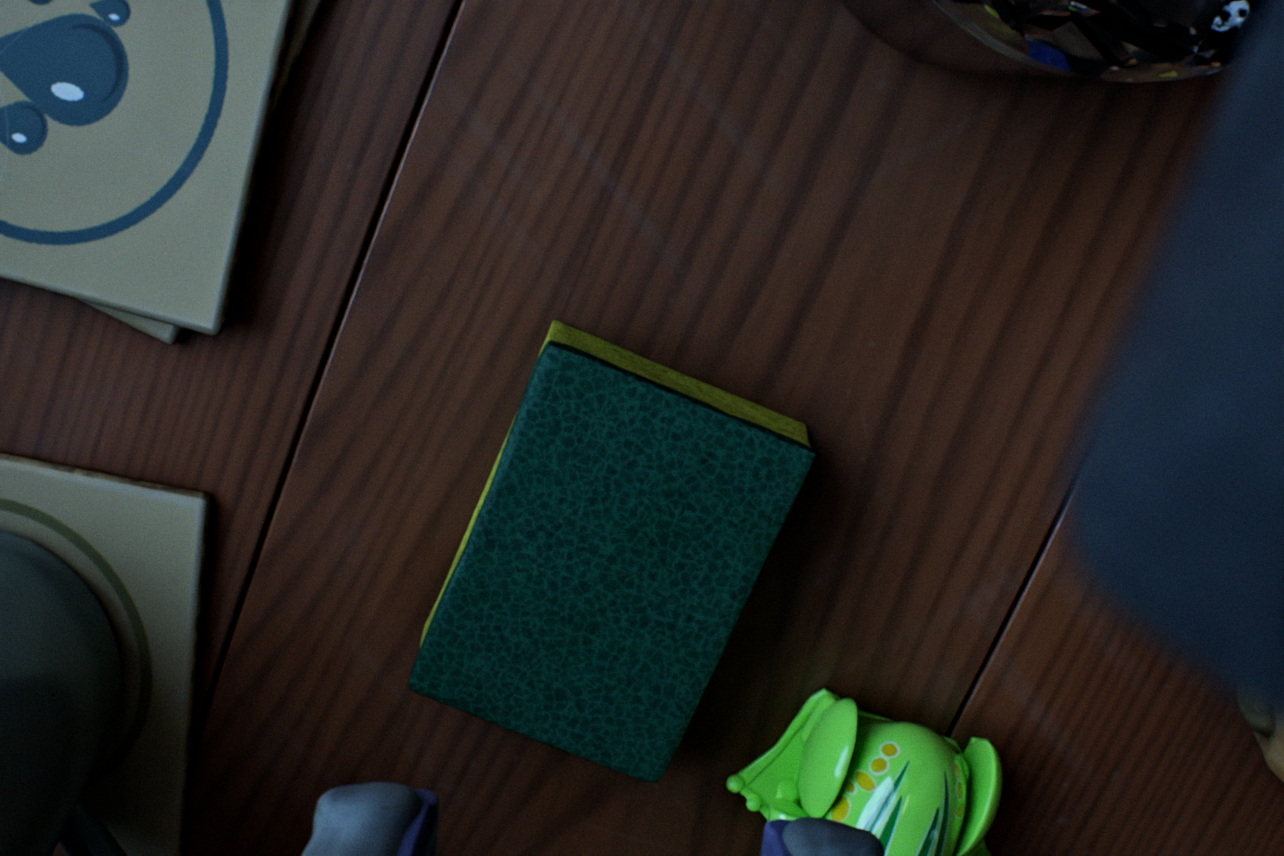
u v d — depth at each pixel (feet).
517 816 1.110
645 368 0.994
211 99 0.947
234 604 1.069
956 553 1.057
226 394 1.030
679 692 1.000
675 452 0.958
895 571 1.061
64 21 0.934
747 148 0.988
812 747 1.036
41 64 0.940
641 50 0.972
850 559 1.058
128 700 1.071
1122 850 1.119
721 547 0.975
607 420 0.954
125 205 0.964
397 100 0.980
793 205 0.997
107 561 1.044
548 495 0.966
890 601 1.066
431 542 1.056
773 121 0.983
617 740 1.009
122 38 0.937
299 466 1.042
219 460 1.042
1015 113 0.981
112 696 1.023
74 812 1.003
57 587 0.996
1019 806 1.108
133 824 1.098
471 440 1.037
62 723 0.904
